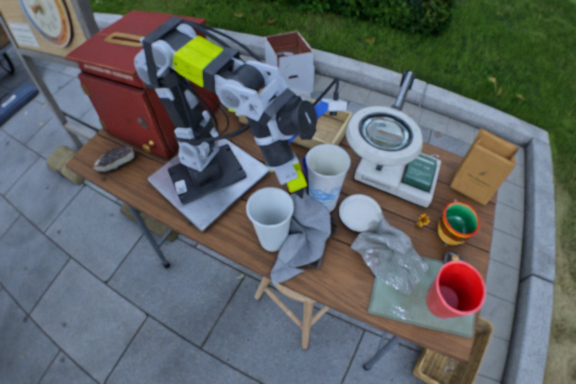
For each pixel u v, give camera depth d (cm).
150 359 126.1
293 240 67.8
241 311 139.8
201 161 75.3
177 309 139.8
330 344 131.0
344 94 225.1
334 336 133.0
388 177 79.0
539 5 333.4
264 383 121.8
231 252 71.8
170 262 153.3
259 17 277.2
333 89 228.5
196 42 51.2
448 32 265.5
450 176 83.6
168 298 142.7
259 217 70.0
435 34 257.0
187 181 80.2
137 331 133.2
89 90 78.7
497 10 307.6
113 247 157.5
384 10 249.3
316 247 68.7
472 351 123.0
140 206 79.0
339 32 260.5
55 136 208.8
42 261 151.4
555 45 259.5
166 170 83.6
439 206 78.1
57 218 167.6
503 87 217.6
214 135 70.6
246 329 135.1
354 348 129.6
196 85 85.4
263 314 139.1
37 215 168.8
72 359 123.3
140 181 83.6
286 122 51.1
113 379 119.7
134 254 155.4
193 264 152.9
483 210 77.2
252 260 70.7
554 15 319.2
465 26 277.2
